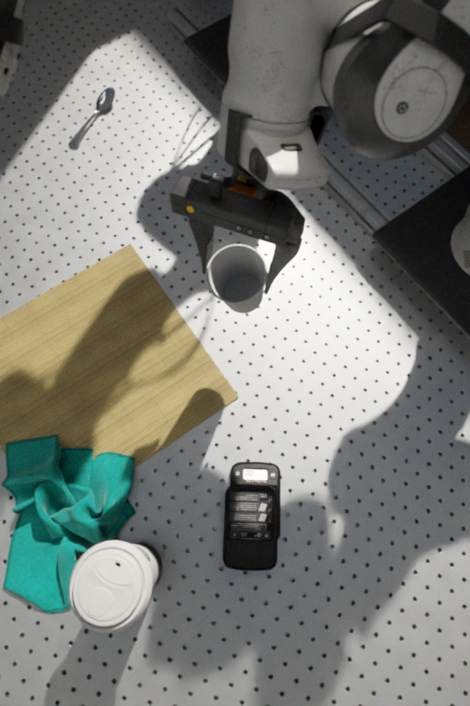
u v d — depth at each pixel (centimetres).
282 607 65.7
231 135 43.2
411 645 64.2
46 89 96.5
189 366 76.8
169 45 100.5
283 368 77.1
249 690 62.5
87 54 99.7
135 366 76.8
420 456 72.5
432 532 68.9
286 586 66.6
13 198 87.8
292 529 69.0
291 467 73.1
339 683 62.8
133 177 89.4
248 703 62.0
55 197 87.9
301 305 80.7
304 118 43.4
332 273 82.8
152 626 64.9
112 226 85.9
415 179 89.3
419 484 71.1
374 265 83.3
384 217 82.3
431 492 70.7
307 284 82.0
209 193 44.9
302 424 74.1
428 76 32.8
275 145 42.2
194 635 64.6
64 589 65.0
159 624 65.0
